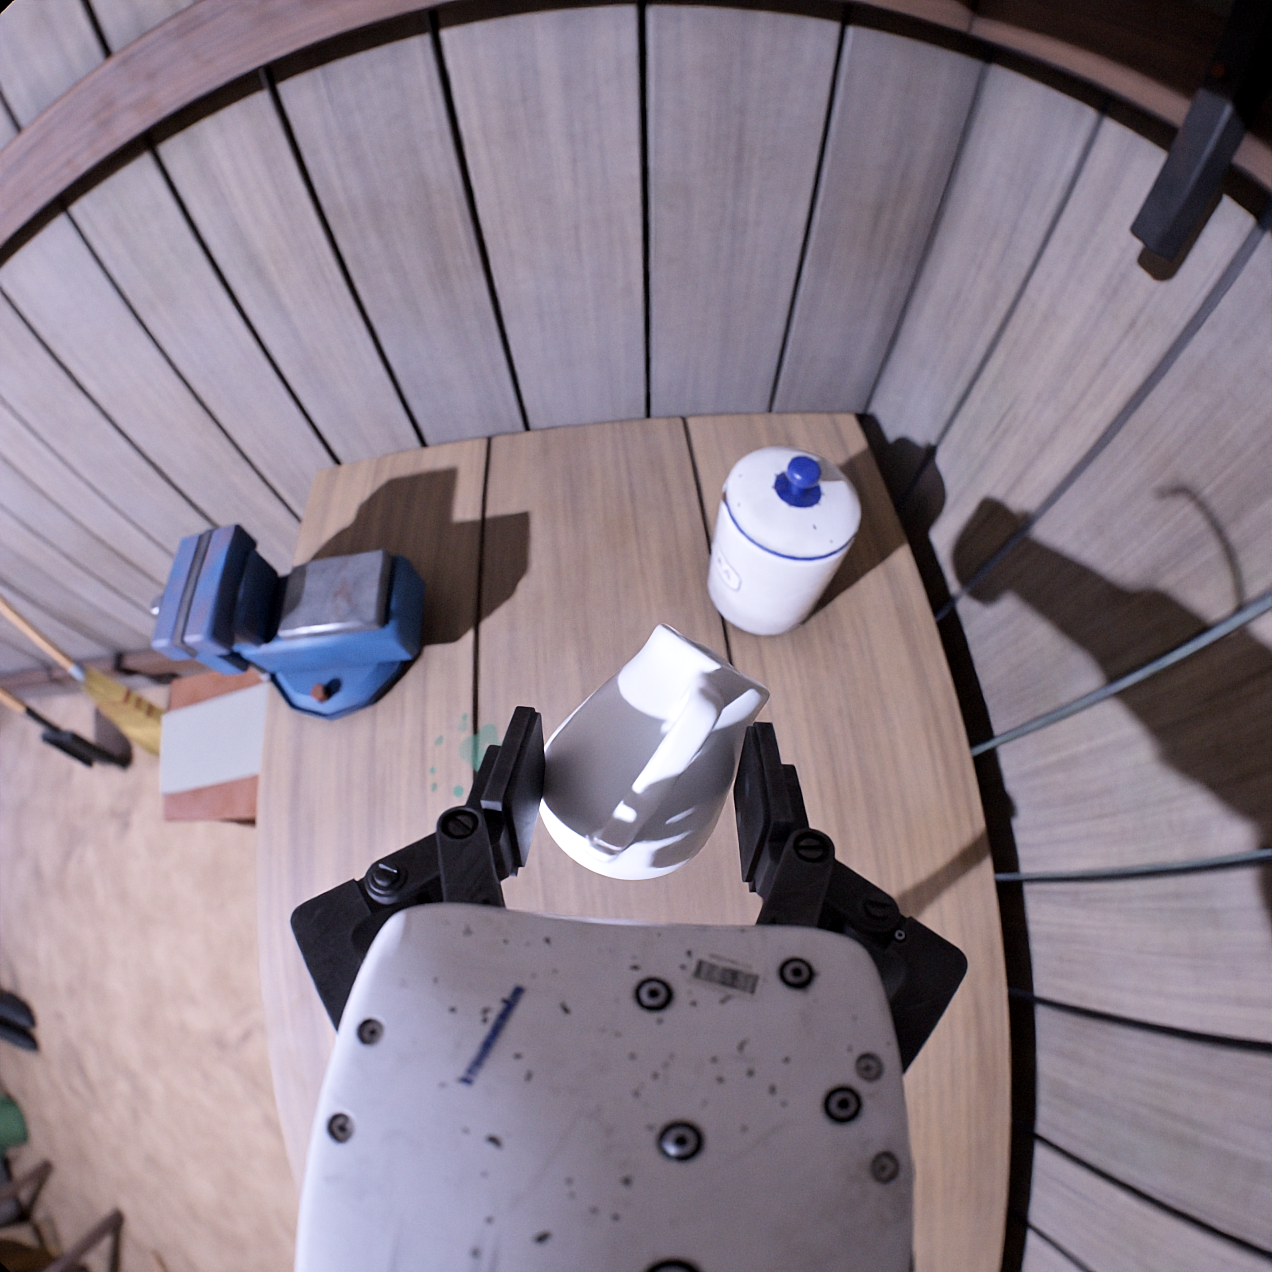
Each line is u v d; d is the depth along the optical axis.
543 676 0.452
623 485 0.532
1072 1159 0.228
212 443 0.545
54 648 0.791
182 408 0.477
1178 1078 0.162
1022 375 0.347
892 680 0.444
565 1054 0.065
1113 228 0.199
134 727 1.081
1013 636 0.424
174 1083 0.829
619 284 0.469
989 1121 0.276
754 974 0.080
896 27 0.209
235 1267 0.541
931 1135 0.279
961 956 0.093
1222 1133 0.104
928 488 0.541
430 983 0.074
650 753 0.150
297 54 0.187
